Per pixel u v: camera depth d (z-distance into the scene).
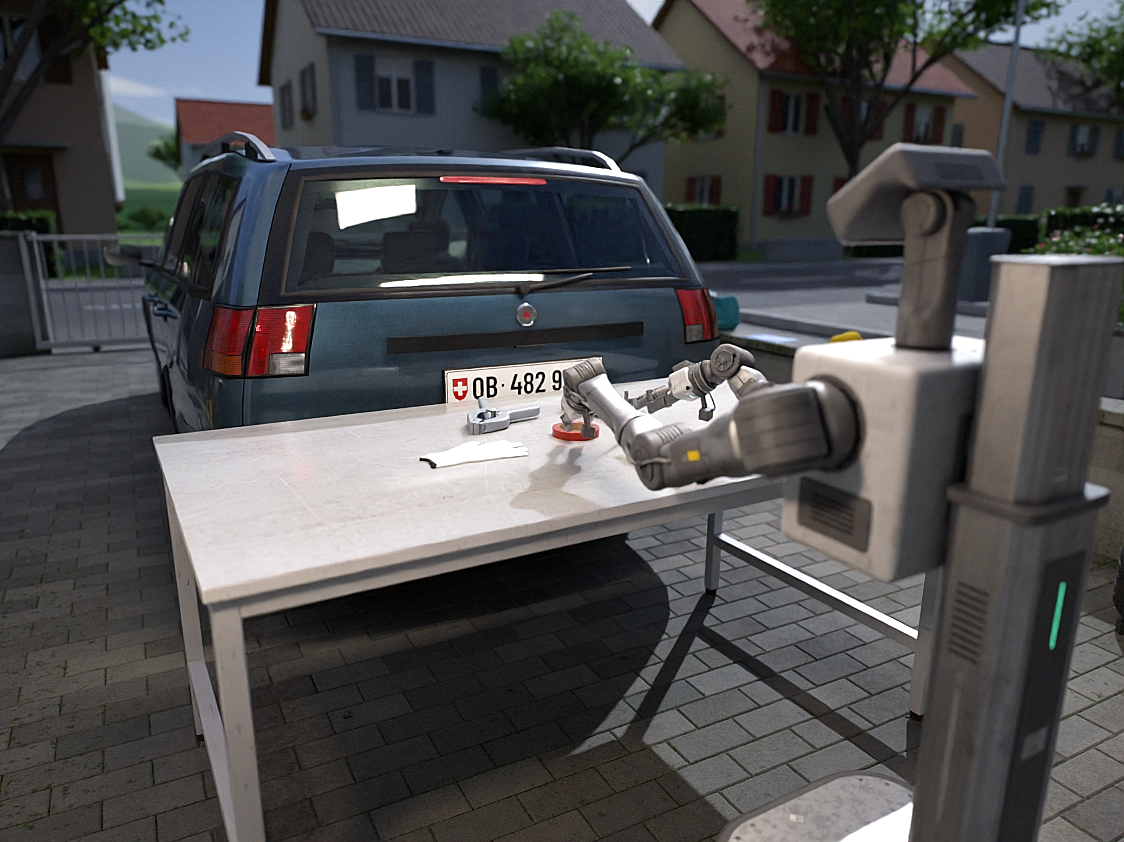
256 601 1.112
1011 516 0.896
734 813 1.725
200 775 1.830
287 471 1.551
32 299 7.021
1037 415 0.882
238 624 1.107
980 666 0.955
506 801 1.756
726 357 1.590
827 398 0.976
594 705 2.103
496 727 2.008
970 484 0.953
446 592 2.728
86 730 1.986
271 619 2.535
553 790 1.791
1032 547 0.900
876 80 28.094
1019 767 0.988
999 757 0.970
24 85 16.654
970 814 0.997
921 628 1.995
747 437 0.972
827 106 28.613
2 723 2.011
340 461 1.615
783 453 0.941
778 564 2.436
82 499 3.580
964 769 0.992
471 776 1.838
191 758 1.886
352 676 2.226
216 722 1.663
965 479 0.978
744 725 2.024
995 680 0.948
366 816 1.709
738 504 1.540
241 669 1.124
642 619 2.550
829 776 1.452
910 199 1.004
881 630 2.104
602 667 2.278
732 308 4.951
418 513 1.338
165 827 1.676
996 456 0.920
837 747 1.941
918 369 0.921
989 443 0.926
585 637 2.440
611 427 1.430
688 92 21.580
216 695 2.133
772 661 2.315
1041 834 1.673
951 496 0.959
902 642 2.050
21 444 4.415
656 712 2.075
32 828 1.670
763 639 2.436
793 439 0.941
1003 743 0.964
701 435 1.125
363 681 2.209
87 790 1.781
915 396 0.921
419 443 1.746
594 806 1.742
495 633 2.459
